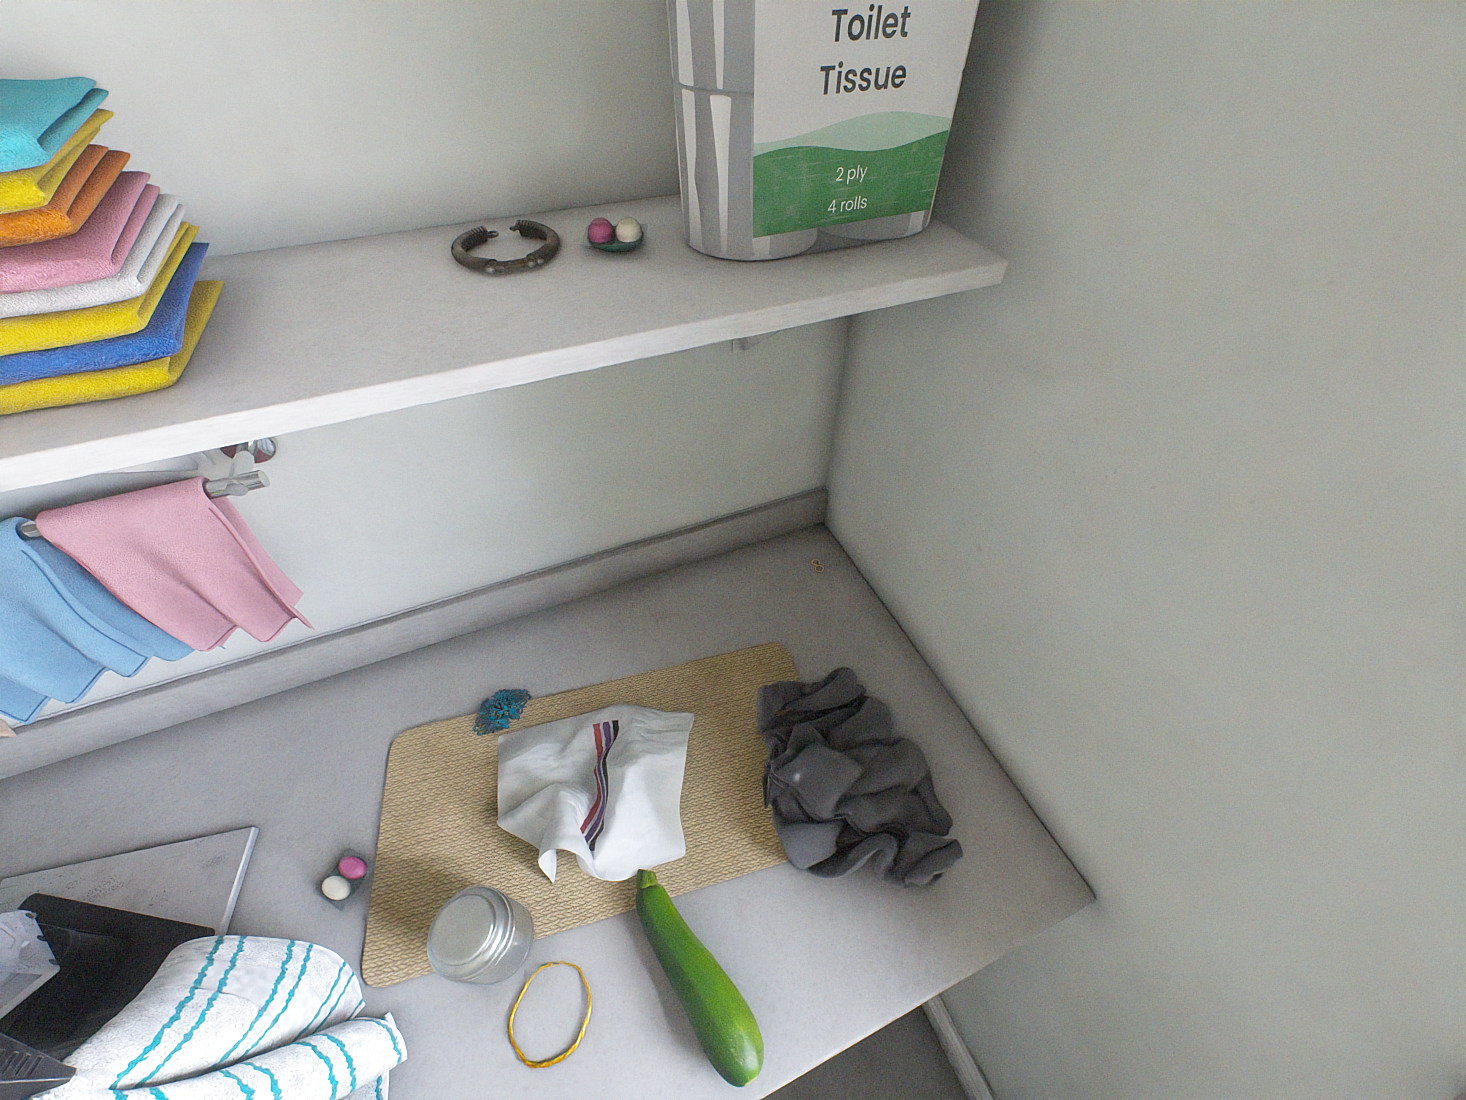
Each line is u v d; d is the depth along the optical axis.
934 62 0.369
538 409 0.629
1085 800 0.578
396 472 0.616
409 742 0.710
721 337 0.379
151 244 0.314
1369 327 0.281
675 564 0.894
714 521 0.873
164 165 0.389
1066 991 0.720
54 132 0.265
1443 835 0.316
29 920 0.508
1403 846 0.335
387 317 0.367
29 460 0.277
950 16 0.353
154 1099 0.347
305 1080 0.425
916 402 0.636
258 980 0.448
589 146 0.476
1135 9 0.331
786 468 0.859
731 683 0.765
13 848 0.632
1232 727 0.410
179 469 0.499
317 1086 0.433
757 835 0.640
